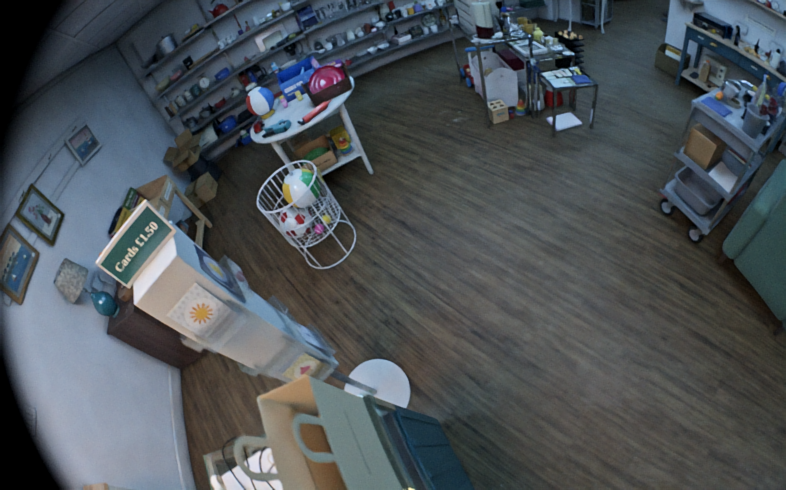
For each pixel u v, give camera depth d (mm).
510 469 1211
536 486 1134
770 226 985
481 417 1389
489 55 2713
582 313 1575
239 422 1553
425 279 1903
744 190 1514
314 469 496
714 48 1891
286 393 511
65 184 1151
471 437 1341
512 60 2724
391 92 3408
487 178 2278
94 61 1501
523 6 3841
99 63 1590
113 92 1864
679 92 2541
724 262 1482
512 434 1309
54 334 803
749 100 1063
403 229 2162
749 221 1115
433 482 708
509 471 1206
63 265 981
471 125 2699
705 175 1291
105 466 735
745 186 1401
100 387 1013
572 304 1617
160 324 1511
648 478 997
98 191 1546
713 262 1507
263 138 1922
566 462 1168
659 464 1018
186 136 2951
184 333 532
